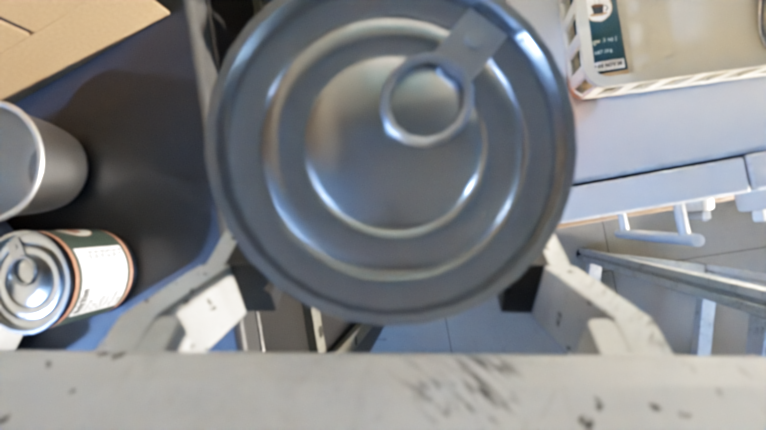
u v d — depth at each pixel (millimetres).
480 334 1446
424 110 84
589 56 280
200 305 96
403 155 83
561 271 96
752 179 332
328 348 491
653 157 339
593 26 333
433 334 1466
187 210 313
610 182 344
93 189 323
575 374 65
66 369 68
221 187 77
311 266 80
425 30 86
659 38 337
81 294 269
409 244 82
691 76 276
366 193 82
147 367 68
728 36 331
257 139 83
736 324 1348
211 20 349
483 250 83
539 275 100
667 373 65
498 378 65
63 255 260
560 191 81
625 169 342
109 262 292
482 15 87
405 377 65
